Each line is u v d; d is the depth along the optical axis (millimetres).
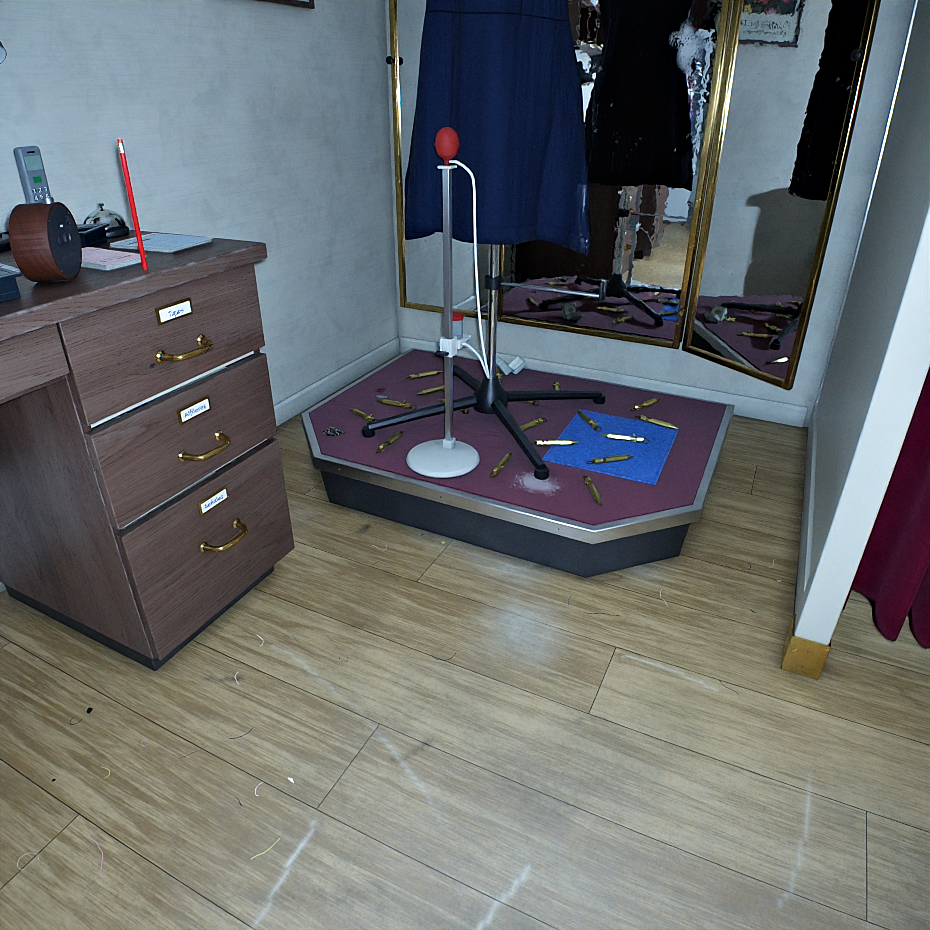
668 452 1758
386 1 2259
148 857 964
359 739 1161
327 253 2305
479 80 1393
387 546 1662
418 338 2825
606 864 965
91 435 989
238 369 1242
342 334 2494
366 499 1770
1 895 903
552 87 1429
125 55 1468
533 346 2603
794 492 1892
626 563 1580
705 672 1298
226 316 1184
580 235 1554
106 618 1240
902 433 1018
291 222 2105
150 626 1179
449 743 1155
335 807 1045
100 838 987
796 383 2221
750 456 2081
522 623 1422
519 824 1022
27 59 1279
